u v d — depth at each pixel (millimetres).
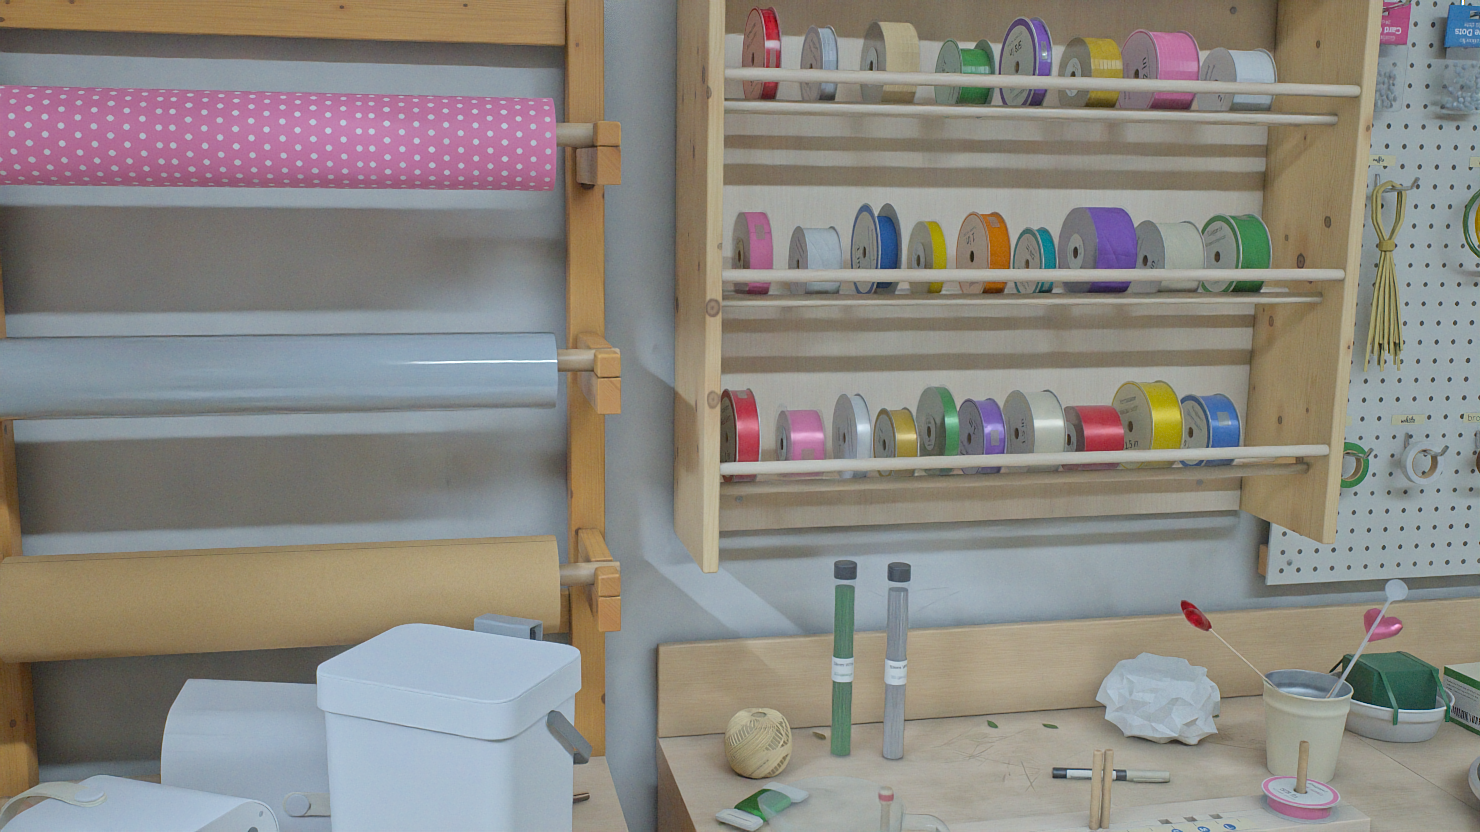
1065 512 1854
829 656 1809
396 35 1554
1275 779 1568
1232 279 1652
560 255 1677
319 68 1585
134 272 1581
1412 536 1952
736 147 1681
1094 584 1901
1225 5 1781
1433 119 1850
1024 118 1678
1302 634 1953
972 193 1753
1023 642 1864
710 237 1508
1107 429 1697
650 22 1653
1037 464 1640
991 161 1751
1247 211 1836
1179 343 1847
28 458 1590
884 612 1843
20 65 1521
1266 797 1563
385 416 1665
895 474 1658
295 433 1647
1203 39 1783
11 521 1544
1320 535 1737
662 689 1768
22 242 1551
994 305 1784
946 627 1847
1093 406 1723
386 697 1225
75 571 1397
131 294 1584
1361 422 1904
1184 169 1807
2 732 1572
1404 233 1869
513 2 1574
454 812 1226
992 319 1786
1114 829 1485
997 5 1719
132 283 1582
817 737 1791
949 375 1787
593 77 1587
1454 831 1559
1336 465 1718
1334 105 1691
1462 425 1938
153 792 1227
